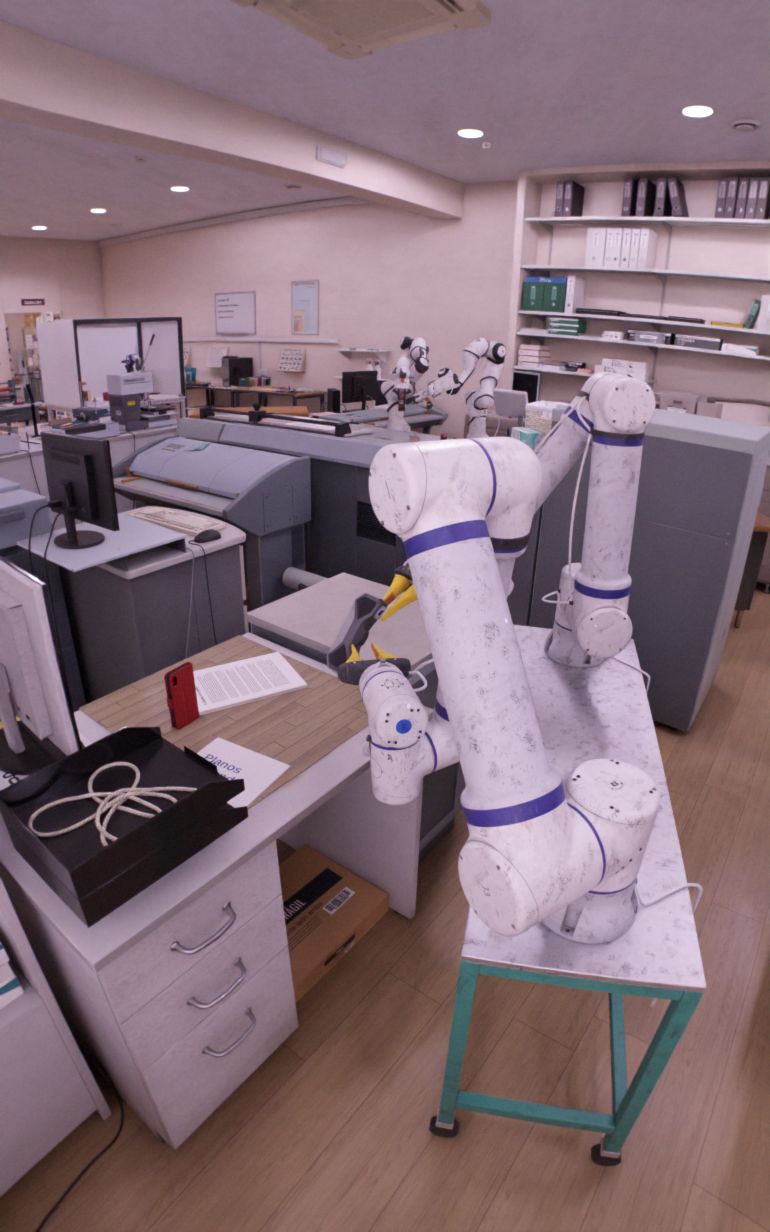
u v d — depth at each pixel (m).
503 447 0.991
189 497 3.473
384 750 1.218
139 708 1.571
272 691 1.661
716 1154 1.299
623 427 1.519
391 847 1.881
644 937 1.063
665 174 4.945
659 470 2.606
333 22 2.709
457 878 2.137
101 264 10.193
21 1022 1.071
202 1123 1.341
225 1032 1.279
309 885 1.980
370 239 7.088
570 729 1.666
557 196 5.445
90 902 0.886
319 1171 1.265
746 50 2.773
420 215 6.629
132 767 1.150
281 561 3.664
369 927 1.919
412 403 7.159
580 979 1.007
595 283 5.850
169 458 3.833
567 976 1.007
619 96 3.520
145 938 1.012
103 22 2.746
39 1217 1.135
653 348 5.628
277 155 4.307
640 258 5.248
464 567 0.916
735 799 2.529
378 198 5.523
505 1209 1.205
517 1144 1.334
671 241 5.313
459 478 0.929
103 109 3.223
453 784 2.241
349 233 7.218
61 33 2.838
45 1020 1.119
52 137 4.418
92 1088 1.264
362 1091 1.447
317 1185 1.237
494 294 6.483
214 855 1.147
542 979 1.024
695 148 4.328
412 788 1.258
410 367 4.191
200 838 1.057
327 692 1.689
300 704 1.630
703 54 2.862
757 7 2.411
